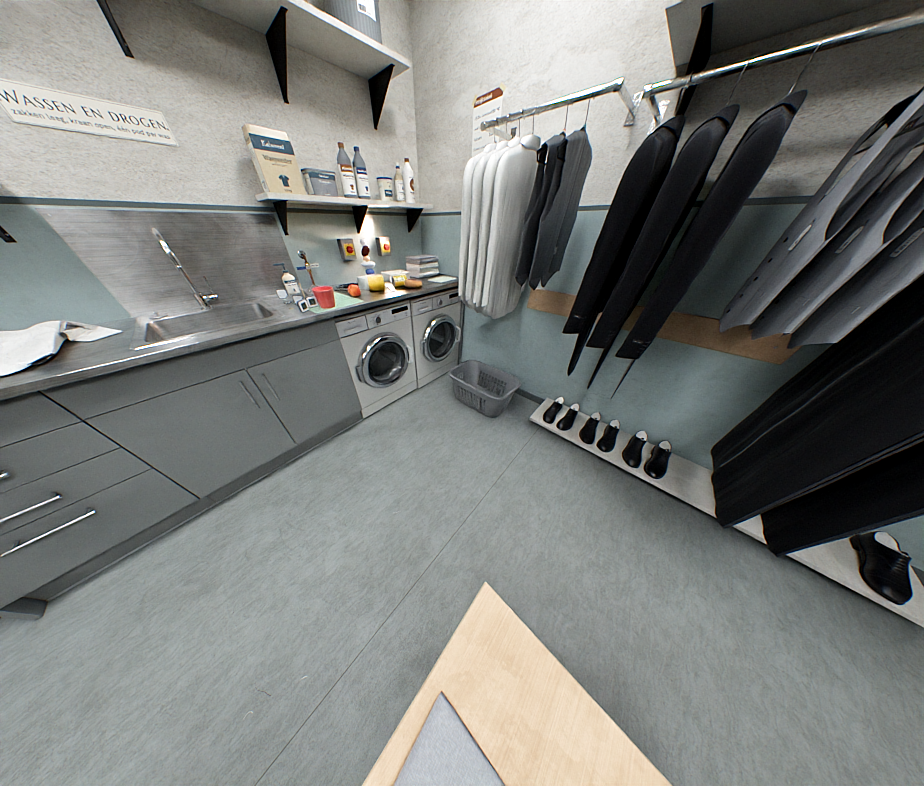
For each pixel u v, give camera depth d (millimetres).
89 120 827
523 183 1063
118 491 901
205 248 1157
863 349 707
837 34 521
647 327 807
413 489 1328
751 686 761
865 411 614
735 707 728
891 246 566
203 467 1081
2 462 685
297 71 1129
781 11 621
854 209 544
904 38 599
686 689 756
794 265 599
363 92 1342
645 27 845
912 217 493
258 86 1064
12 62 710
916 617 818
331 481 1370
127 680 771
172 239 1072
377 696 745
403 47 1387
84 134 832
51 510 796
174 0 846
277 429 1266
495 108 1261
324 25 969
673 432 1367
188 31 889
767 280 684
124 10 793
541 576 999
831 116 699
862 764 651
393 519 1193
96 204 904
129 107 868
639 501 1270
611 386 1494
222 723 705
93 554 928
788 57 568
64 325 847
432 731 206
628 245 936
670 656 814
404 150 1640
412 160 1710
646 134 951
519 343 1834
